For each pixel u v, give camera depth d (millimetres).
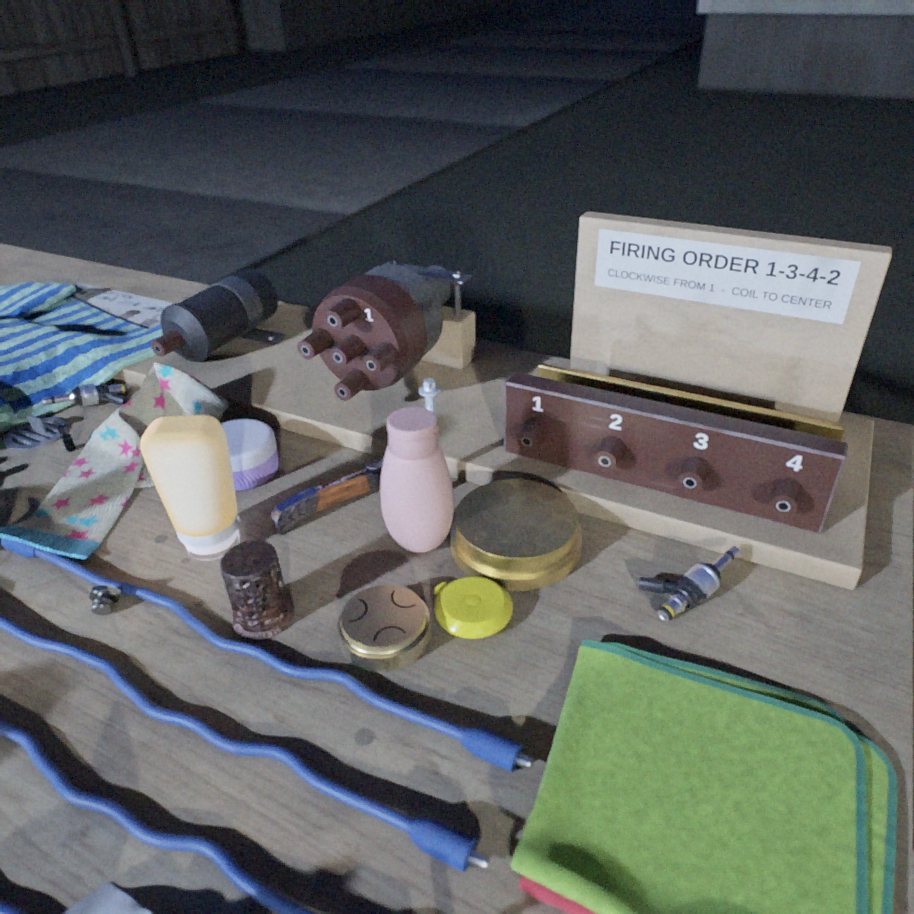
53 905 333
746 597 477
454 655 444
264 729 405
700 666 424
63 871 345
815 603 471
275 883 338
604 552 515
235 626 463
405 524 490
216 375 705
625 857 335
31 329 765
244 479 578
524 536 493
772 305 582
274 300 776
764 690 410
